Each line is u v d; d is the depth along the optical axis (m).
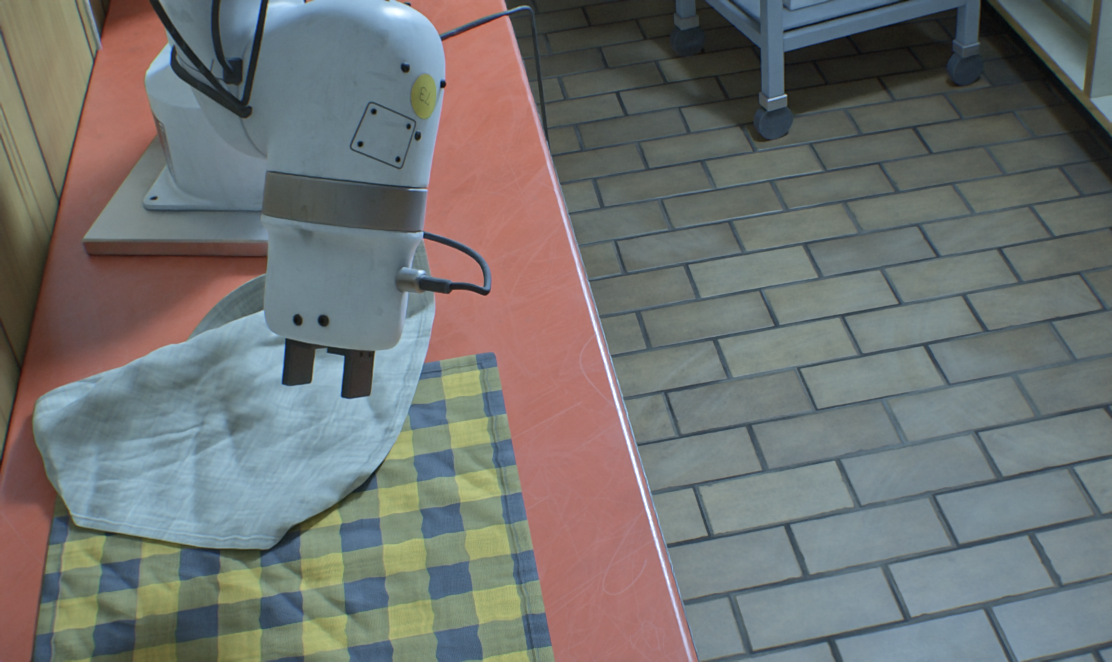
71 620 0.662
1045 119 2.638
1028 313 2.198
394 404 0.762
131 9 1.209
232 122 0.672
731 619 1.785
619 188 2.578
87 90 1.109
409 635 0.638
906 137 2.628
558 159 2.675
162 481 0.731
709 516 1.928
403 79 0.644
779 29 2.520
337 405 0.765
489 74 1.046
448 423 0.748
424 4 1.152
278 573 0.675
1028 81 2.753
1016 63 2.812
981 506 1.892
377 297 0.660
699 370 2.165
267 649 0.638
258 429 0.755
